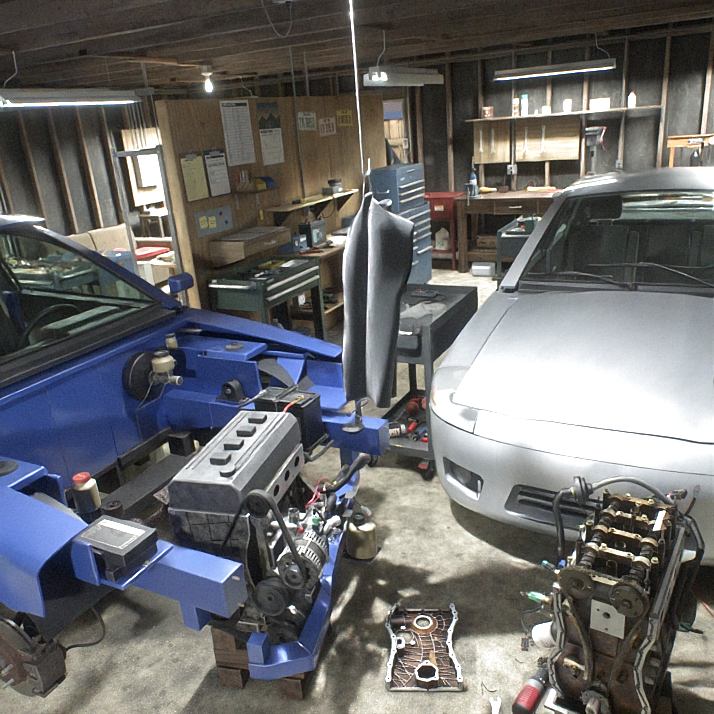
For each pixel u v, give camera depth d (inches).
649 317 125.57
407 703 89.69
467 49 312.28
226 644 91.59
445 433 116.72
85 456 107.42
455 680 92.30
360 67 335.52
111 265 128.30
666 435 97.67
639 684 70.20
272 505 73.25
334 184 233.79
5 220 124.27
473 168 319.56
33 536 66.76
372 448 103.05
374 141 270.15
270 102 206.07
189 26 180.29
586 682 74.89
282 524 74.01
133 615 110.43
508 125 311.36
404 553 120.15
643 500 80.40
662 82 280.85
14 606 66.12
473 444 111.54
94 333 111.90
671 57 276.43
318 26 186.73
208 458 81.33
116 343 112.96
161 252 338.69
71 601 70.98
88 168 333.86
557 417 105.20
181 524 79.45
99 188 344.88
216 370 116.48
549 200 289.26
